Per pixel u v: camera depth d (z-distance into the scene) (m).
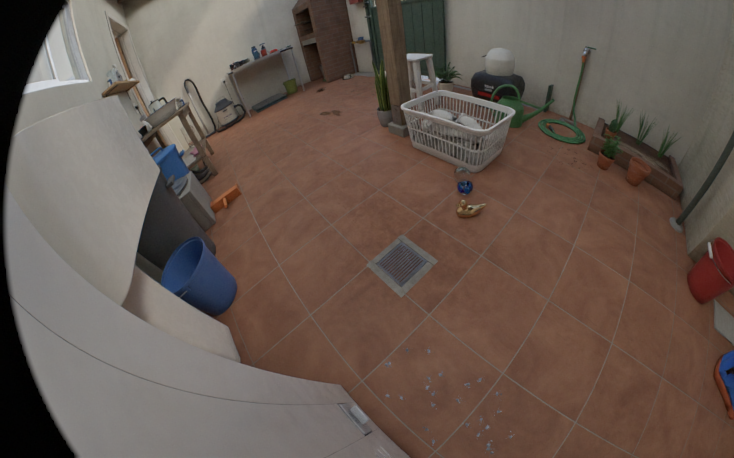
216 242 1.000
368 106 1.969
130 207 0.223
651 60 0.803
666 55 0.685
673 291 0.574
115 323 0.071
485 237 0.889
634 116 1.159
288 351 0.638
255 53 2.072
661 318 0.526
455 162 1.195
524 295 0.711
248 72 2.485
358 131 1.616
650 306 0.572
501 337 0.630
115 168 0.194
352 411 0.417
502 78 1.469
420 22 1.907
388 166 1.264
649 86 0.930
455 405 0.513
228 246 0.973
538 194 1.024
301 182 1.256
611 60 1.049
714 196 0.514
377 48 2.546
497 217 0.952
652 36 0.685
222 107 2.265
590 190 1.016
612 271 0.707
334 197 1.131
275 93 3.004
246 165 1.528
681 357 0.394
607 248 0.779
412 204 1.046
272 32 2.374
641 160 0.966
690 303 0.508
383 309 0.731
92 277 0.095
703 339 0.384
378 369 0.600
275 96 2.840
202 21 1.505
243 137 1.996
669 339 0.461
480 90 1.634
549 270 0.759
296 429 0.212
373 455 0.298
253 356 0.617
